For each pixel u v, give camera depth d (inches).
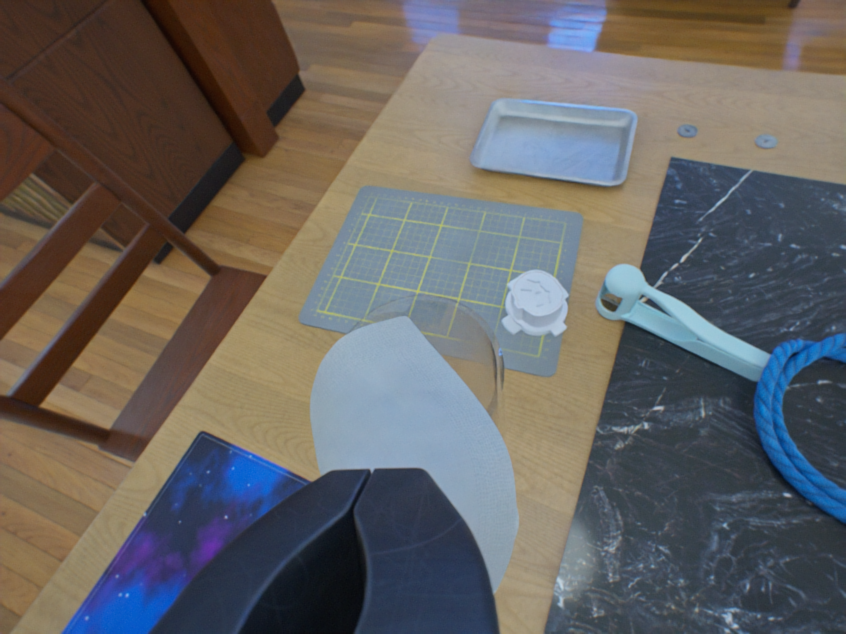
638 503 15.65
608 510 15.65
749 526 14.97
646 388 17.51
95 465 50.45
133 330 58.76
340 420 8.50
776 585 14.18
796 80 24.67
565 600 14.58
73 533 47.21
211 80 61.32
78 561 17.20
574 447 16.90
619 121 24.63
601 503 15.78
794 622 13.73
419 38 83.04
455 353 19.24
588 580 14.76
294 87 76.95
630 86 26.17
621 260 20.59
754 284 19.09
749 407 16.74
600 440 16.79
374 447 7.40
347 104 76.29
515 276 20.75
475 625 3.13
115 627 15.96
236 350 20.79
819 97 23.87
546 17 81.19
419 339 10.01
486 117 25.39
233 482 17.82
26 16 44.44
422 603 3.32
